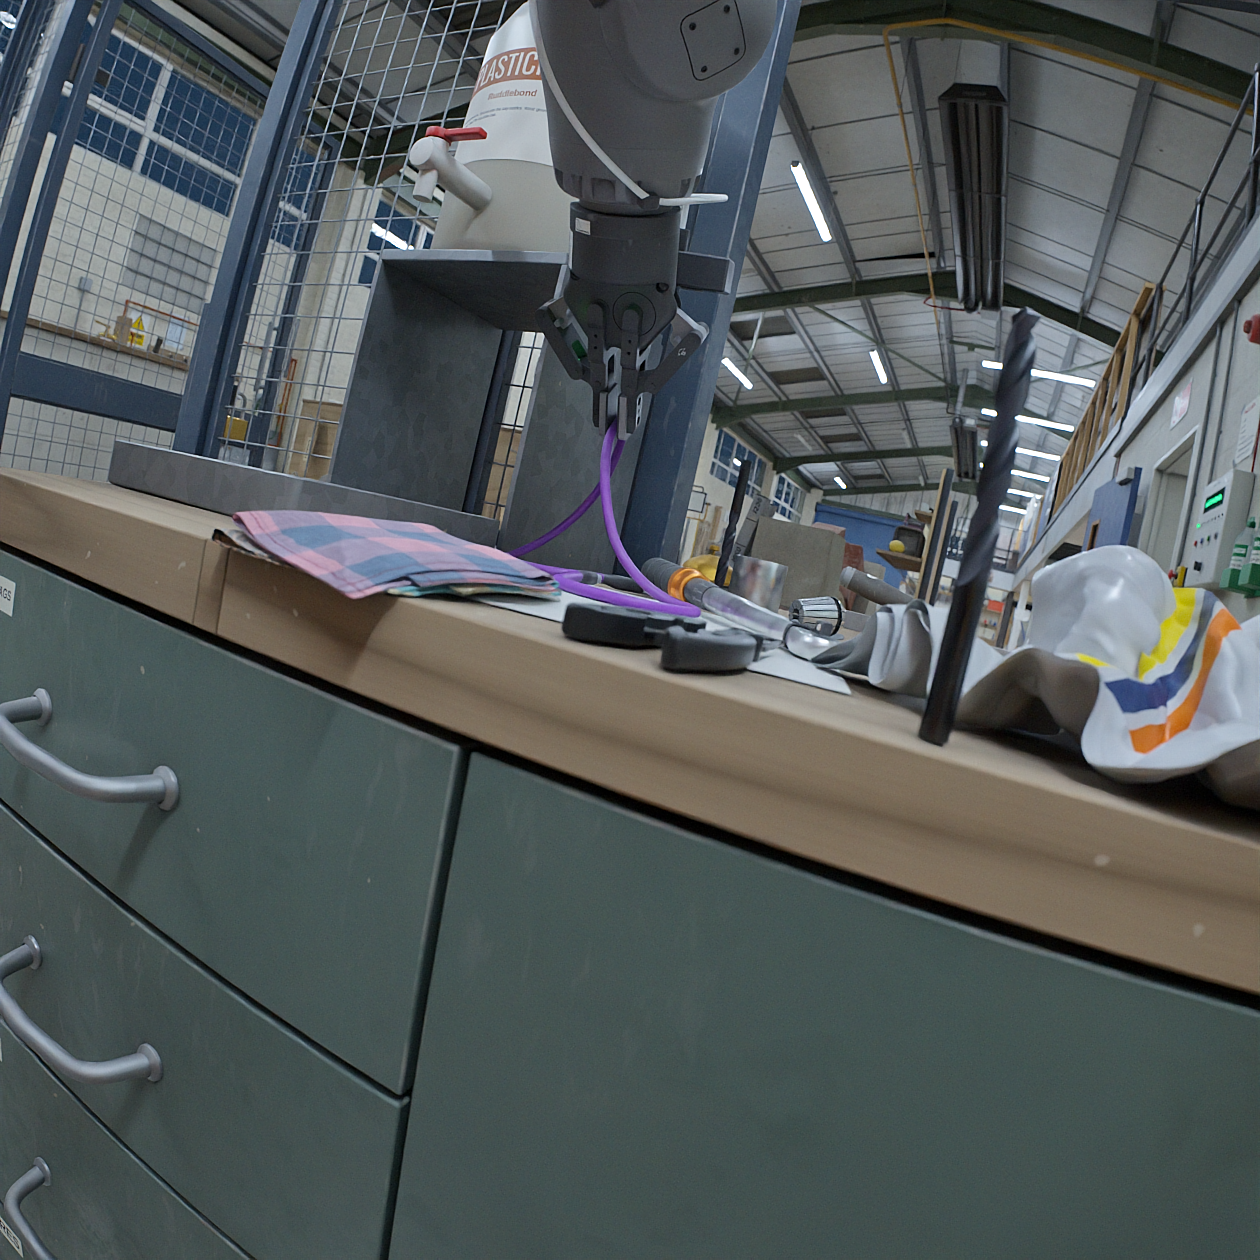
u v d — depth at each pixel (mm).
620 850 255
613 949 256
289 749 313
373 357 763
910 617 311
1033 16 5326
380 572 291
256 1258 335
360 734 297
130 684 359
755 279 12254
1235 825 201
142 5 1605
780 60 833
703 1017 243
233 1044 333
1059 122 6896
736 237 843
